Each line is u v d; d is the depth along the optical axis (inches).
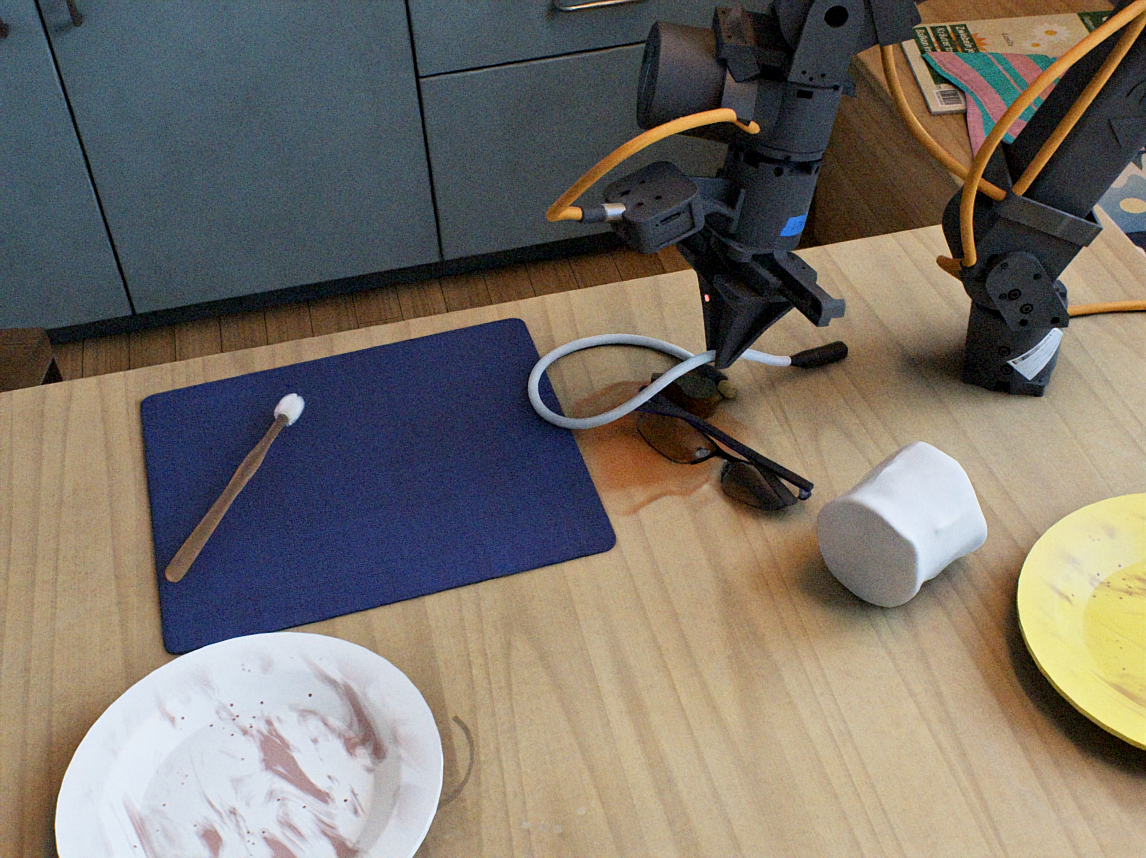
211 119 82.71
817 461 38.36
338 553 36.76
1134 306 41.96
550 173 89.65
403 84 83.87
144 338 92.69
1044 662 32.09
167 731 32.62
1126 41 32.94
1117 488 37.04
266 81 81.99
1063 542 34.74
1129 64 33.73
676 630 34.46
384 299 94.29
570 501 37.65
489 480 38.39
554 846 30.41
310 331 92.26
